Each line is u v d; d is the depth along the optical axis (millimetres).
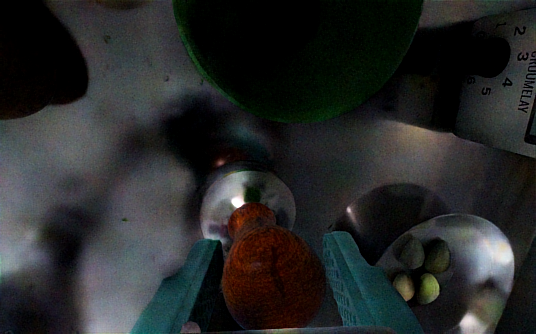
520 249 266
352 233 233
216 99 192
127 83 181
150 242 208
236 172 194
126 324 220
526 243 266
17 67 134
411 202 236
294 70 181
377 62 159
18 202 187
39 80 142
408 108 216
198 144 197
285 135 206
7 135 177
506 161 241
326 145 212
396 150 222
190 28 136
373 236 237
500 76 181
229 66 168
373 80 155
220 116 195
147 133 190
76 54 173
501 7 210
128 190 197
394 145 221
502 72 180
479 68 176
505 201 251
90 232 199
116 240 203
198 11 154
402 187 231
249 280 124
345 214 228
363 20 173
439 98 218
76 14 169
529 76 166
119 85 181
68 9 167
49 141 182
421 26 203
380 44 161
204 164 201
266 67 179
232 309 129
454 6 204
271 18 180
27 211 189
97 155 188
